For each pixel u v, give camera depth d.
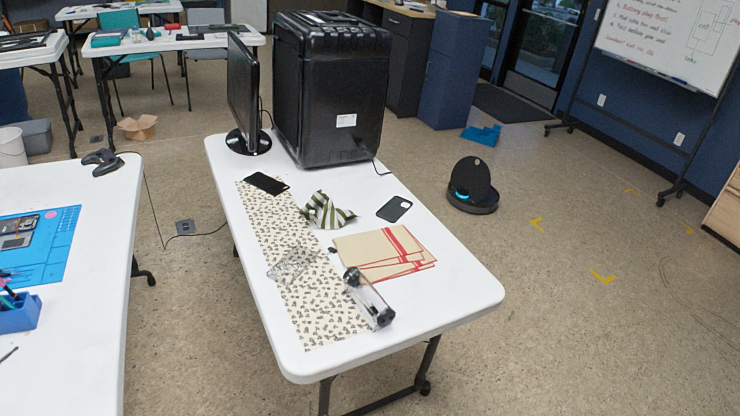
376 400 1.394
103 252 0.988
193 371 1.387
